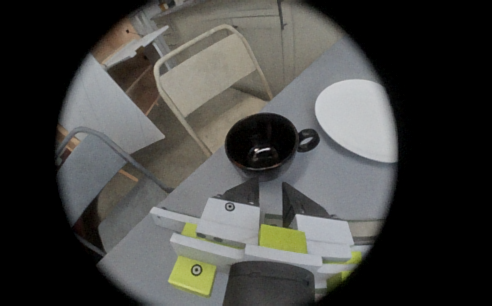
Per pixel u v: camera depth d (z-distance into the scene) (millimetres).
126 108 844
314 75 339
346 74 311
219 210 113
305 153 242
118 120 887
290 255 78
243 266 83
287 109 305
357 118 238
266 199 222
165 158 1404
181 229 124
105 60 1003
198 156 1292
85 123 828
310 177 219
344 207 182
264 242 84
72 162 474
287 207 138
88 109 771
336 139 218
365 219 165
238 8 828
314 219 108
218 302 166
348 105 258
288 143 223
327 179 209
